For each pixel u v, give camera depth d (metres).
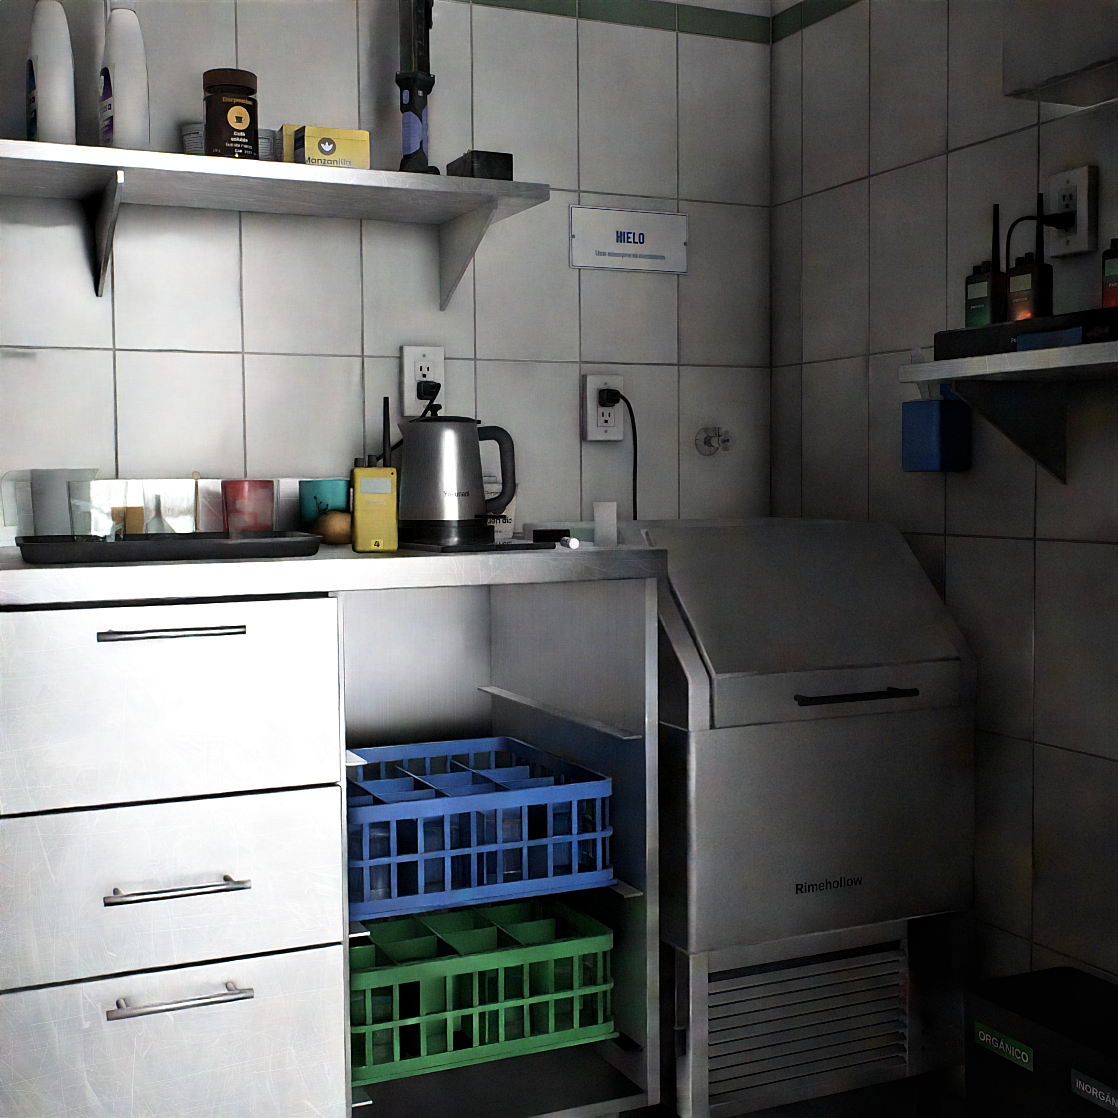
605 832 2.064
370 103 2.420
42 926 1.675
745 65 2.715
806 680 2.066
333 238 2.404
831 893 2.108
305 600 1.786
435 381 2.468
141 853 1.718
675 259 2.668
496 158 2.290
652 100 2.638
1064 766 2.110
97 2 2.233
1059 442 2.078
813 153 2.624
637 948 2.057
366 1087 2.068
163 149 2.284
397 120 2.440
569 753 2.242
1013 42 1.936
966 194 2.261
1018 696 2.192
